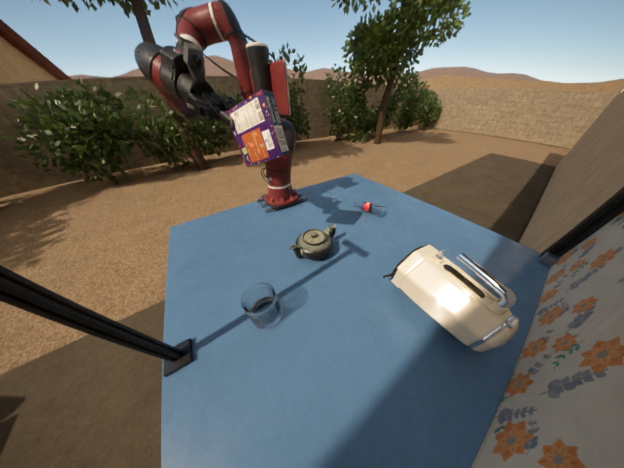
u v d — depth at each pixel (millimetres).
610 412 155
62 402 783
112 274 1483
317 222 785
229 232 742
